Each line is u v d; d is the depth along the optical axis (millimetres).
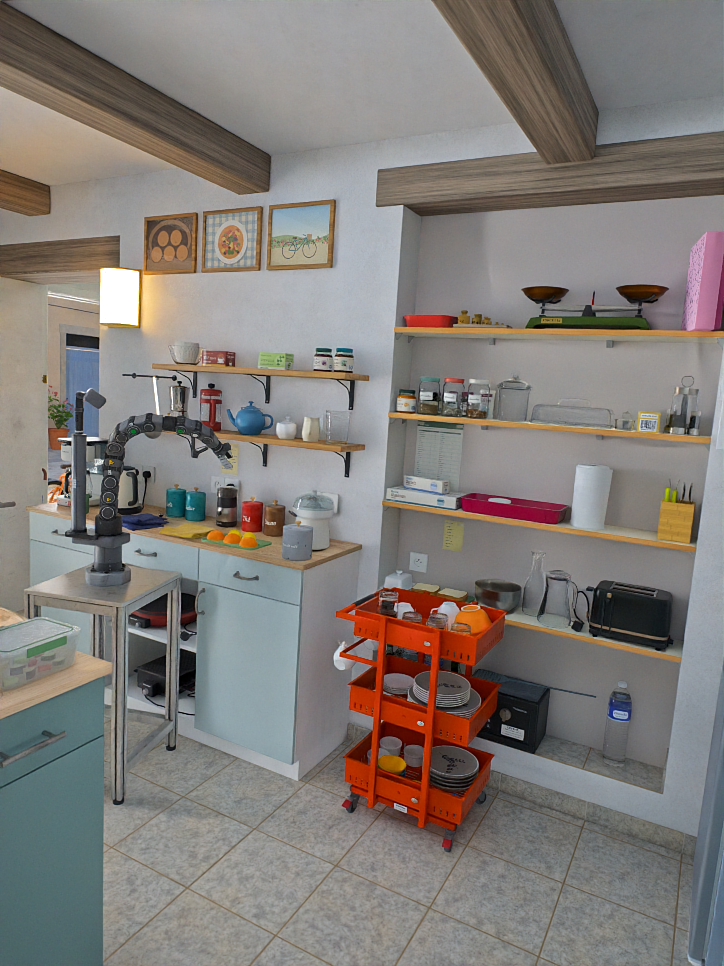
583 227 2476
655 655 2311
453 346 2760
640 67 1946
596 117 2216
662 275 2364
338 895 2039
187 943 1827
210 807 2424
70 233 3532
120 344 3428
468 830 2387
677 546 2246
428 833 2357
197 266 3140
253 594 2586
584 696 2633
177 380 3264
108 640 3067
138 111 2239
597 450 2525
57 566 3130
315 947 1841
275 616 2538
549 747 2615
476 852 2273
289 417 2834
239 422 2882
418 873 2155
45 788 1350
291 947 1836
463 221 2692
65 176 3388
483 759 2530
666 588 2452
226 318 3086
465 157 2483
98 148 2940
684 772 2311
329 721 2798
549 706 2704
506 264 2625
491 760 2653
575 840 2368
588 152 2201
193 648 2801
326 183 2772
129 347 3400
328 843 2271
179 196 3154
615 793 2431
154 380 3241
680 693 2294
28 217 3681
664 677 2484
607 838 2390
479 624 2314
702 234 2293
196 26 1878
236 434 2899
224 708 2706
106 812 2357
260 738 2629
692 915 1896
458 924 1955
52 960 1418
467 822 2432
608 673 2580
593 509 2408
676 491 2289
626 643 2377
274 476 3036
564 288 2406
